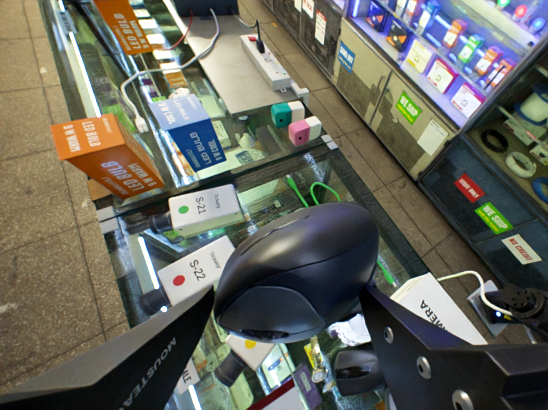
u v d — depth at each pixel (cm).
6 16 172.6
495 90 108.0
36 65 158.1
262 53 62.4
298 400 32.8
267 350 31.0
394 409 33.4
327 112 201.9
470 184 142.3
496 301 42.1
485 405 5.1
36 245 110.2
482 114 118.1
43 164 128.4
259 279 7.8
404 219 165.7
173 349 7.7
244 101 56.4
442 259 157.0
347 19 165.9
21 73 152.5
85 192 126.4
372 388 33.5
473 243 158.3
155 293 32.0
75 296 104.5
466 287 150.9
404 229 161.7
